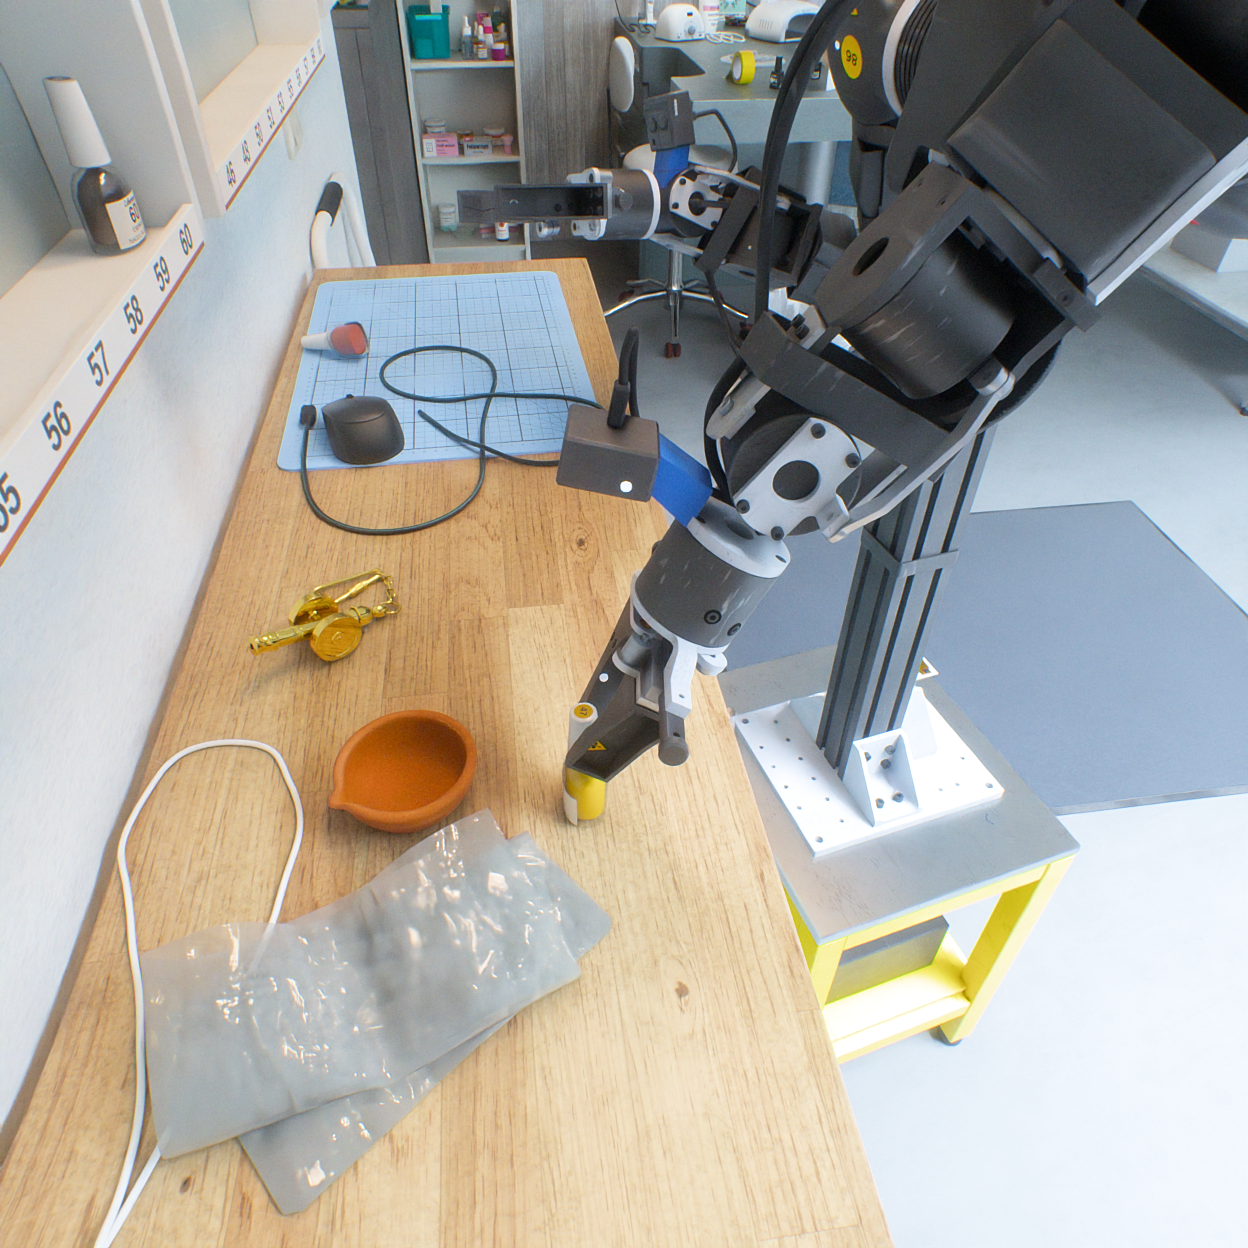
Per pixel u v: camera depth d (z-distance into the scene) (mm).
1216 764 1632
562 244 3772
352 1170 372
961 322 330
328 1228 357
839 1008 1138
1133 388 2788
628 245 3541
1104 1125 1175
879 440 364
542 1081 400
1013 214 319
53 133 480
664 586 408
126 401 583
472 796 519
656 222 777
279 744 549
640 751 441
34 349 389
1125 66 294
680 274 2984
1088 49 291
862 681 906
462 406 878
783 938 453
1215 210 454
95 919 486
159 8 494
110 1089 396
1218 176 287
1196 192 290
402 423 851
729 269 844
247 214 913
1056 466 2431
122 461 569
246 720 564
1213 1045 1256
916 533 779
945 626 1918
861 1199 365
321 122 1380
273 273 1001
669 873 481
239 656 608
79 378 355
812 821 957
